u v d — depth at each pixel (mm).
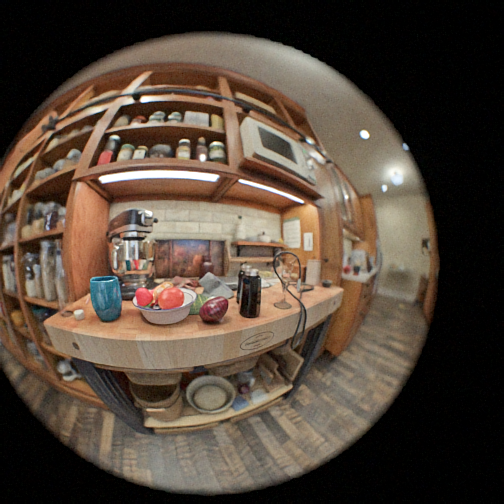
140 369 237
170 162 396
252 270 321
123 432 215
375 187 1077
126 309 344
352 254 1361
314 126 771
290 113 650
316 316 374
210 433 350
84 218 407
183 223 789
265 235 836
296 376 533
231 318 326
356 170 1106
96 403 325
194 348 253
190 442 270
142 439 216
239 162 465
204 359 262
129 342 215
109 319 256
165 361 238
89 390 357
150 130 392
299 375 514
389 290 1224
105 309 244
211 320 290
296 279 706
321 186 655
